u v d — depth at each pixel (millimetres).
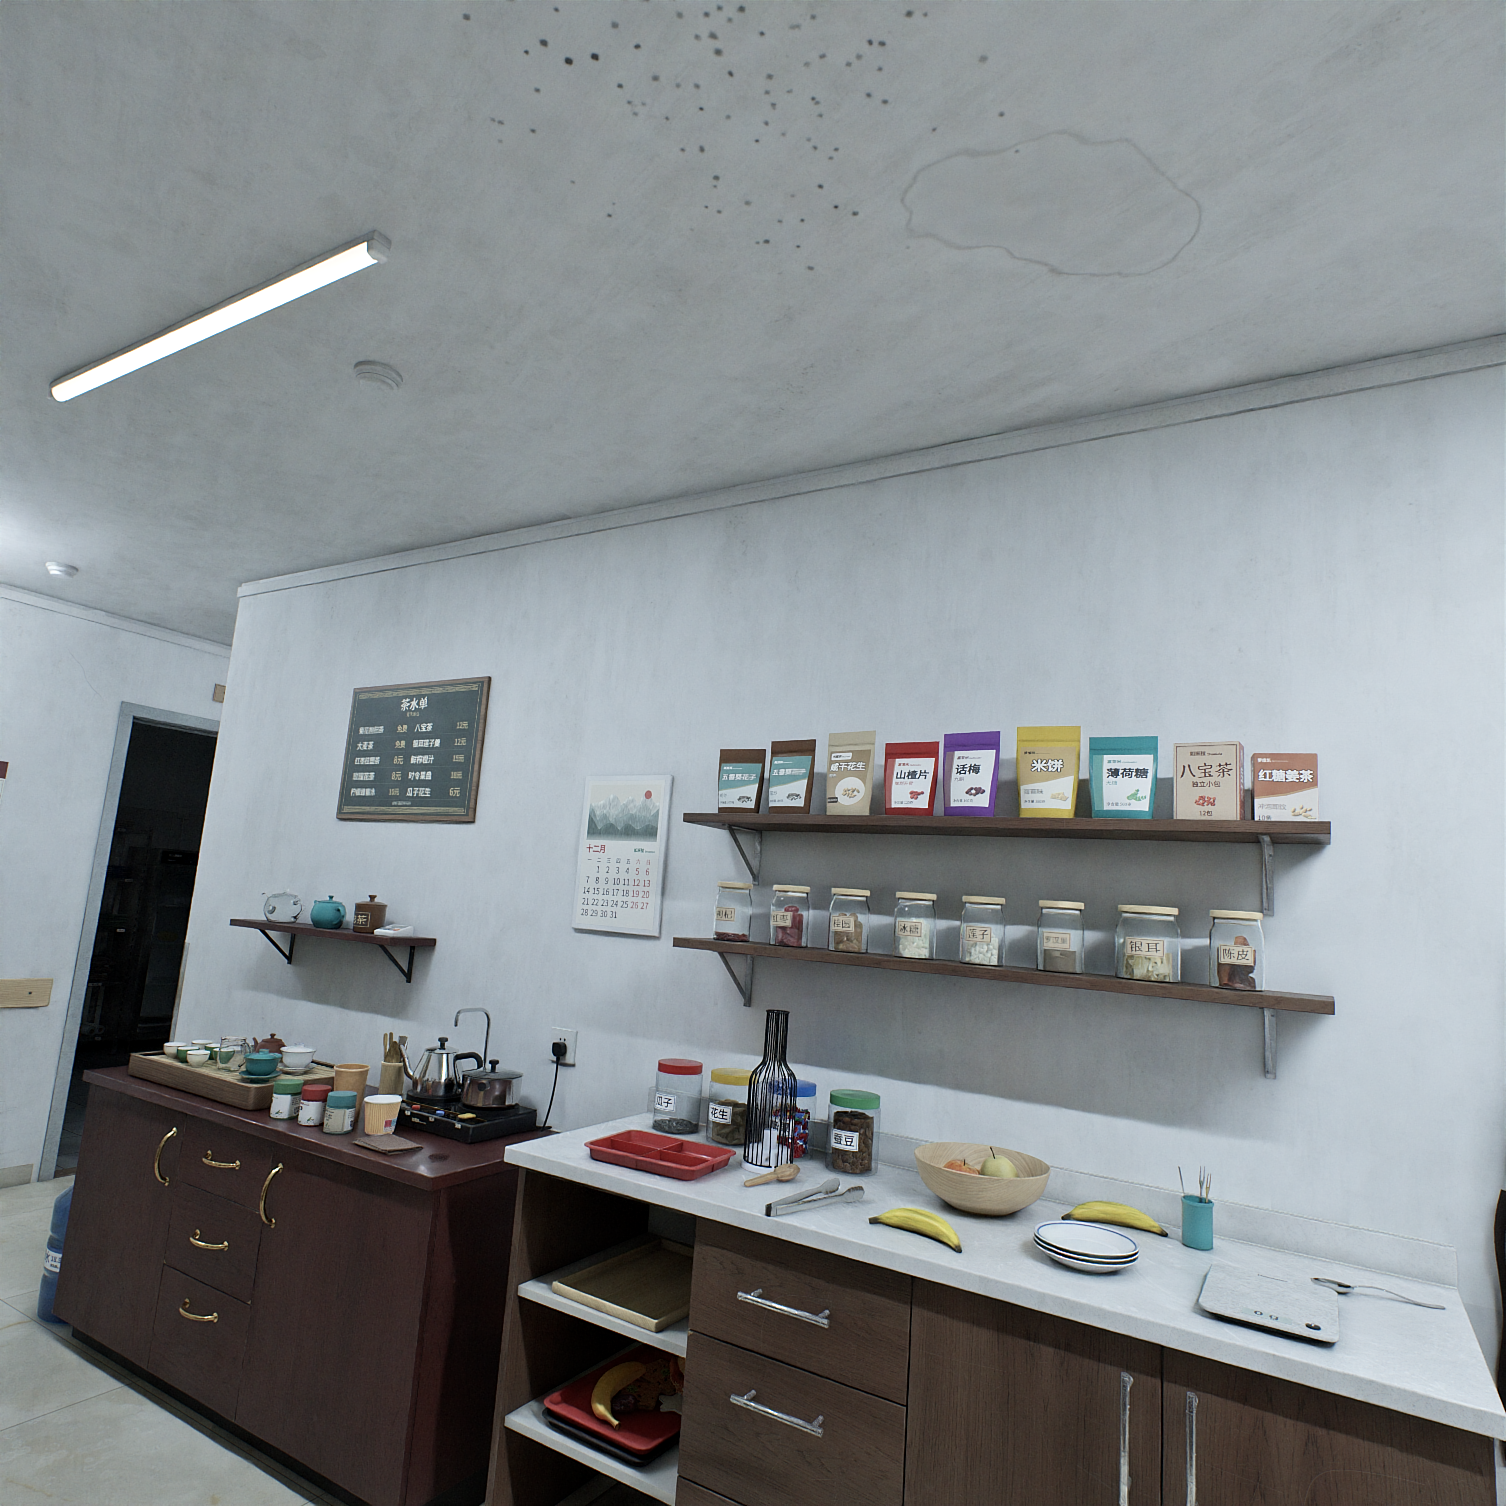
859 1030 2126
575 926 2578
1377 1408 1186
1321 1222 1624
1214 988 1649
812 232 1586
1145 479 2003
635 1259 2113
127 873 7028
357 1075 2455
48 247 1771
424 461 2554
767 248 1633
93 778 4289
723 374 2030
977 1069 1978
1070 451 2098
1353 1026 1659
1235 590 1876
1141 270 1620
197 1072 2622
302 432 2438
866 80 1290
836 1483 1513
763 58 1268
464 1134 2332
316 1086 2426
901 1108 2047
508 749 2843
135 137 1487
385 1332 2062
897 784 2044
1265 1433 1240
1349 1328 1330
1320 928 1708
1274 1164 1685
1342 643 1766
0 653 3996
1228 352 1828
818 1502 1522
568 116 1386
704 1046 2324
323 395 2243
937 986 2051
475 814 2869
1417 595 1717
